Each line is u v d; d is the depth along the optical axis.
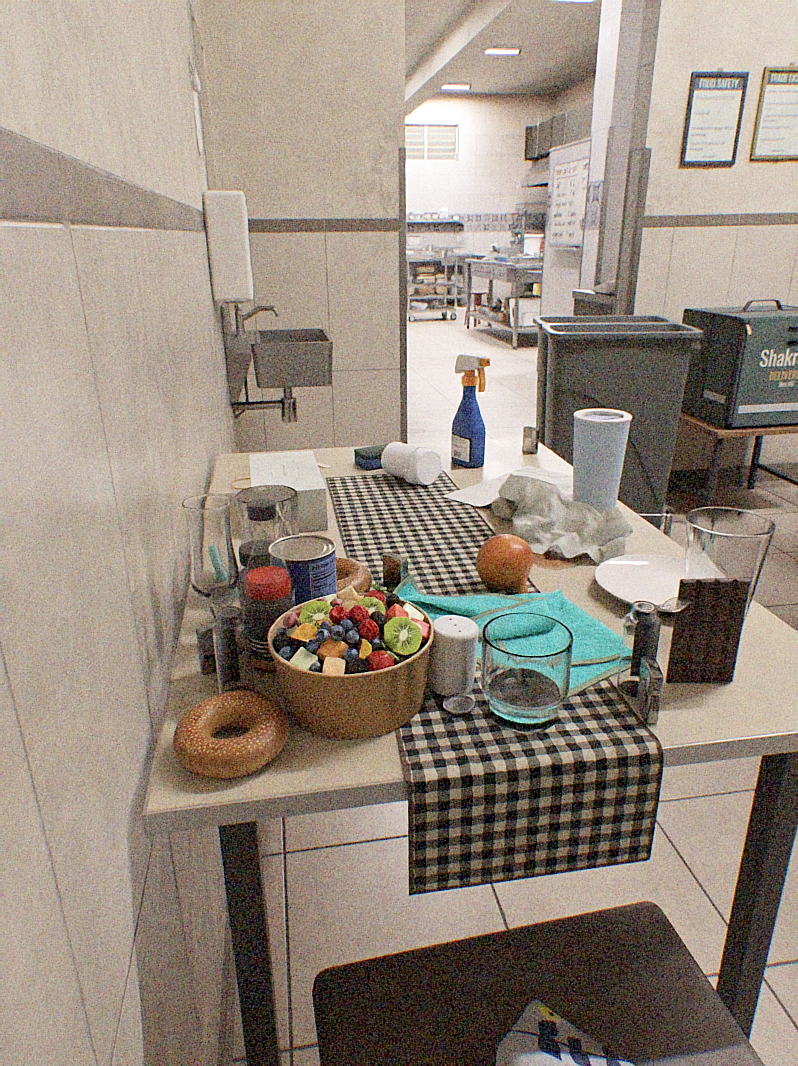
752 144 3.126
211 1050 1.017
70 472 0.525
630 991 0.766
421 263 13.103
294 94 2.781
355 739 0.698
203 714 0.684
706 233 3.237
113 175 0.773
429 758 0.667
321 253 2.998
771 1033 1.197
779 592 2.628
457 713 0.725
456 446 1.509
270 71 2.742
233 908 0.734
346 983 0.776
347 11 2.716
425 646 0.700
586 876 1.481
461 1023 0.737
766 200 3.230
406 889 1.455
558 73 10.882
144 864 0.674
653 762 0.681
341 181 2.915
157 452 0.912
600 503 1.209
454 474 1.465
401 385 3.249
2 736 0.371
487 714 0.730
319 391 3.199
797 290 3.405
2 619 0.382
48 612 0.455
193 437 1.322
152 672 0.774
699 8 2.913
